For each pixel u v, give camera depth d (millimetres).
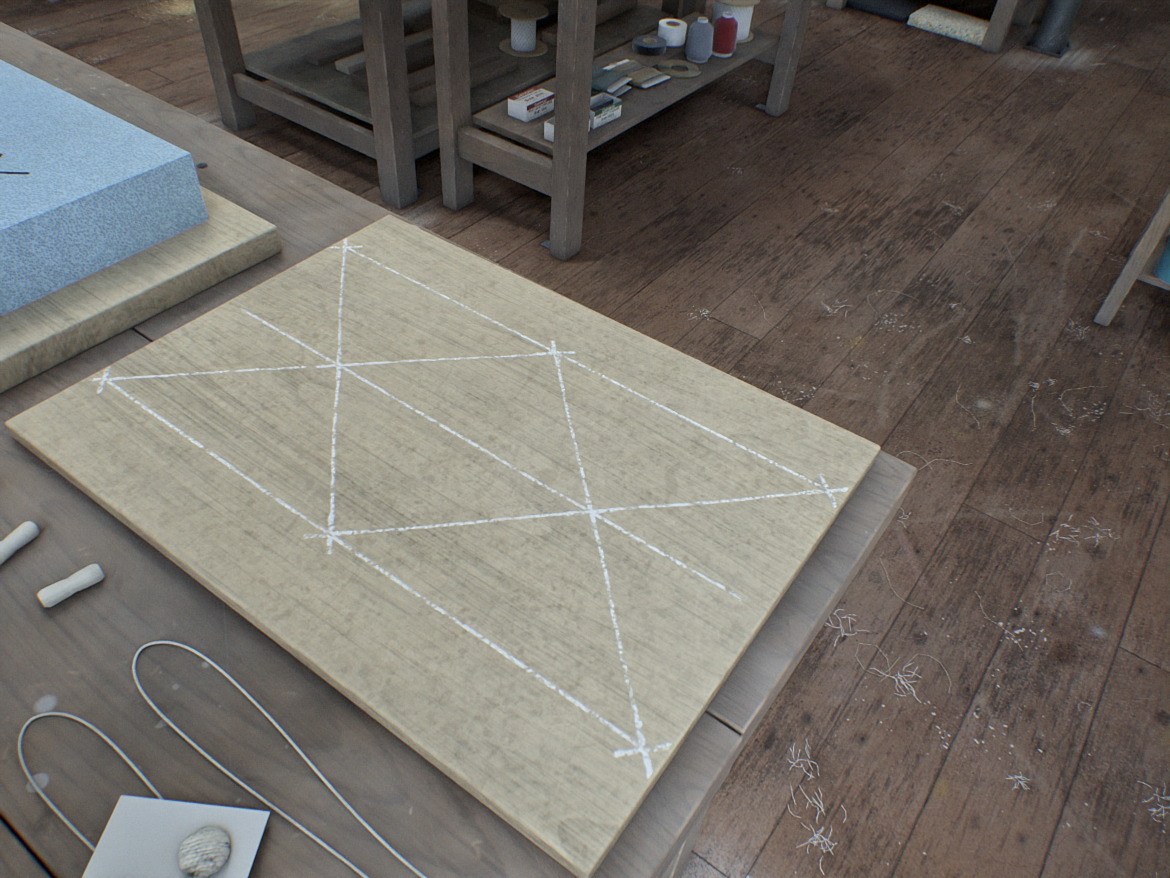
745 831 1196
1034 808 1244
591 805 351
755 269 2200
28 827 344
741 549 450
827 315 2074
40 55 857
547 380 536
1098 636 1463
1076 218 2493
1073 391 1927
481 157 2165
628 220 2333
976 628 1460
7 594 419
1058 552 1591
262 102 2440
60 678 389
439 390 524
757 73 3111
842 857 1179
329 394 515
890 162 2672
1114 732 1338
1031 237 2399
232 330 552
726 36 2514
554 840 340
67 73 832
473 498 464
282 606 409
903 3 3679
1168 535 1637
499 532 449
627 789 357
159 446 477
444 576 427
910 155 2716
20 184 547
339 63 2463
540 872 343
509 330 570
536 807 349
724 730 391
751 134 2754
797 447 507
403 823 354
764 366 1924
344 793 361
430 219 2275
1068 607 1503
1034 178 2655
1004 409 1870
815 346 1987
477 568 431
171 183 587
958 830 1215
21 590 421
